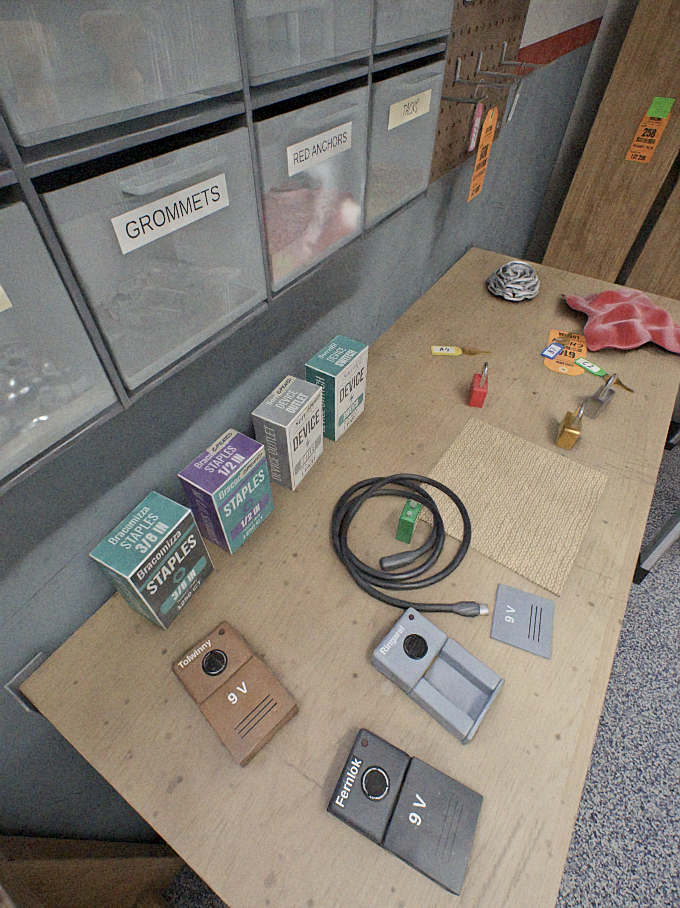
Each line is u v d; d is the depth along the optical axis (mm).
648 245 1330
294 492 548
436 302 839
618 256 1384
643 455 589
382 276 733
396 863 327
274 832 338
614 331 724
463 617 447
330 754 371
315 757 370
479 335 769
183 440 490
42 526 383
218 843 334
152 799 351
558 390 675
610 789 1069
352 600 458
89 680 408
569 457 586
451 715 371
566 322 796
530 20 805
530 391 673
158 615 415
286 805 349
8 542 362
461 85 634
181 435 484
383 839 320
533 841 335
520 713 391
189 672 389
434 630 413
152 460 462
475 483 554
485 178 952
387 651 401
